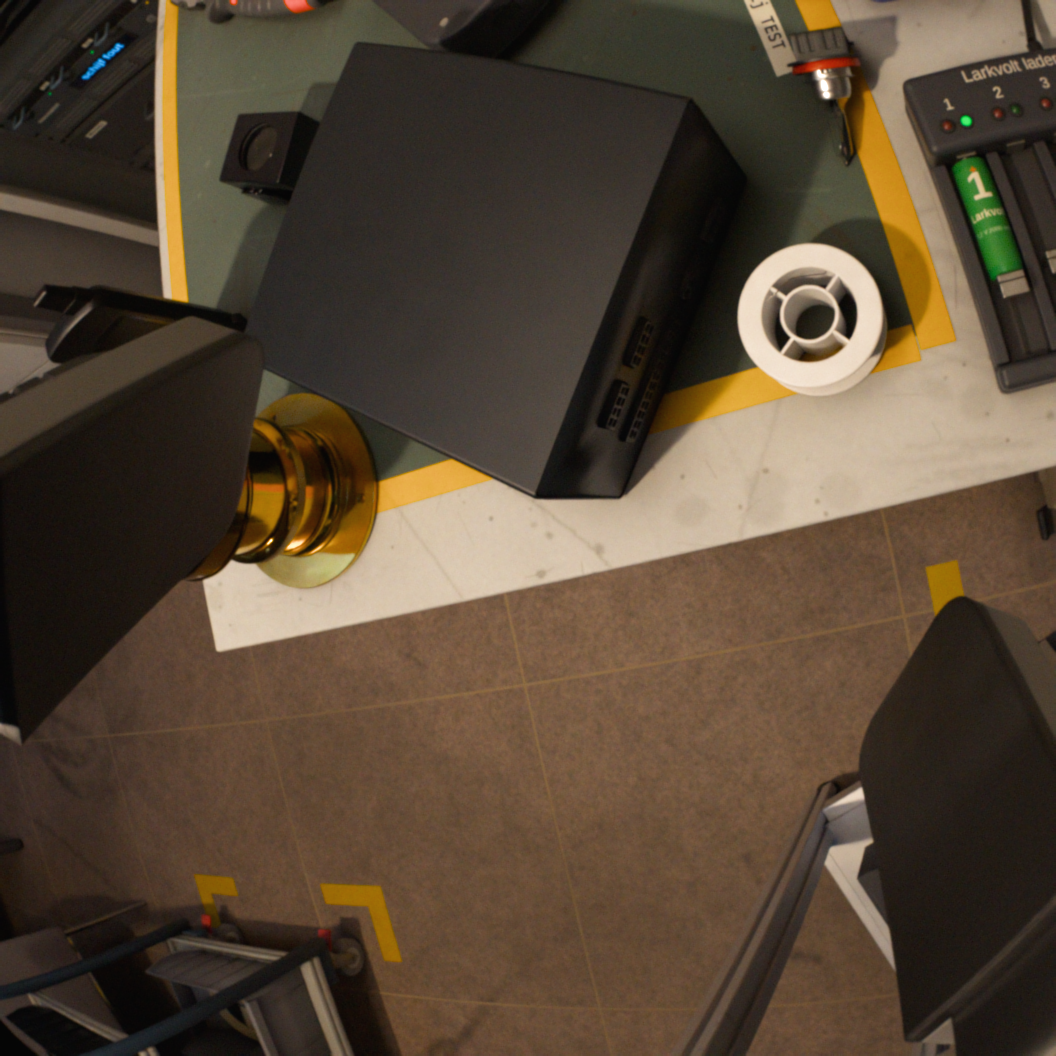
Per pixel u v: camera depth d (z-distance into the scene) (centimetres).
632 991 129.0
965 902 5.4
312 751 156.0
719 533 35.4
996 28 28.9
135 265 138.1
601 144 27.8
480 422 30.2
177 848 176.9
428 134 30.9
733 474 35.1
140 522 6.2
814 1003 115.7
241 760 164.9
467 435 30.4
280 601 46.1
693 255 32.4
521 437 29.5
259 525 38.6
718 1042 54.5
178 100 50.0
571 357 28.6
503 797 138.2
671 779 125.5
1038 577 102.2
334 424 43.5
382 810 149.3
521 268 29.3
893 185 31.6
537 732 135.0
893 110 31.4
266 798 162.3
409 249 31.3
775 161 33.7
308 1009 136.7
